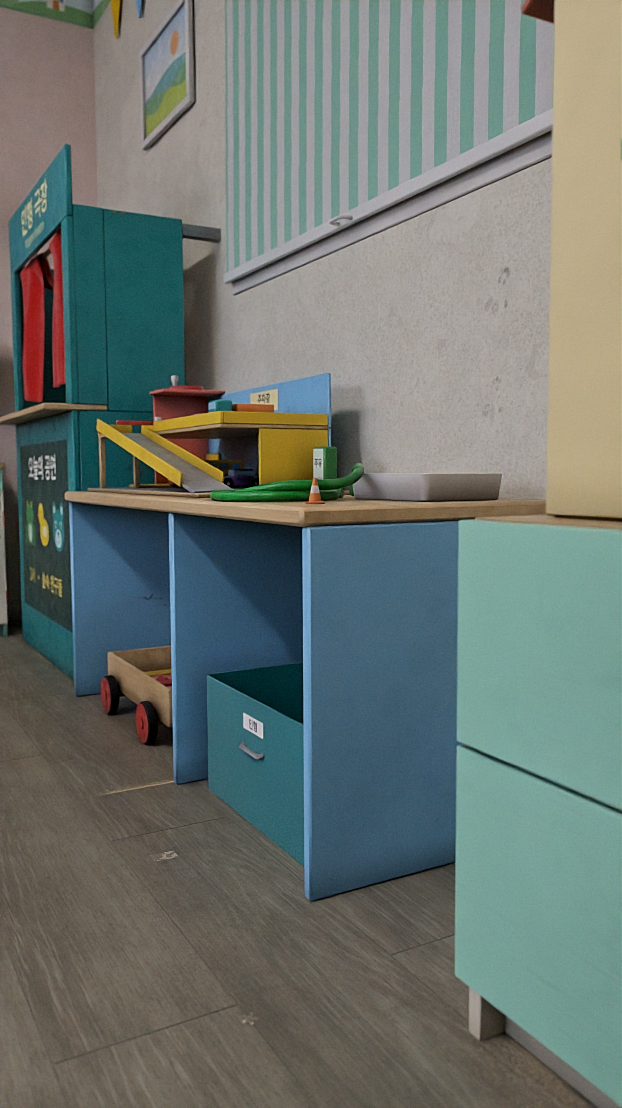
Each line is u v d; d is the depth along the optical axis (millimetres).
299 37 1897
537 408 1339
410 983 936
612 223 717
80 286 2173
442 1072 797
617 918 656
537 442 1342
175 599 1506
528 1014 748
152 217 2248
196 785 1532
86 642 2145
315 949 1003
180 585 1509
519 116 1319
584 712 676
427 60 1509
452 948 1004
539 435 1337
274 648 1606
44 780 1562
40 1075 796
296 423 1682
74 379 2182
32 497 2647
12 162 3172
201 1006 897
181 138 2557
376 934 1035
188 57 2428
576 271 753
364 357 1755
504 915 769
